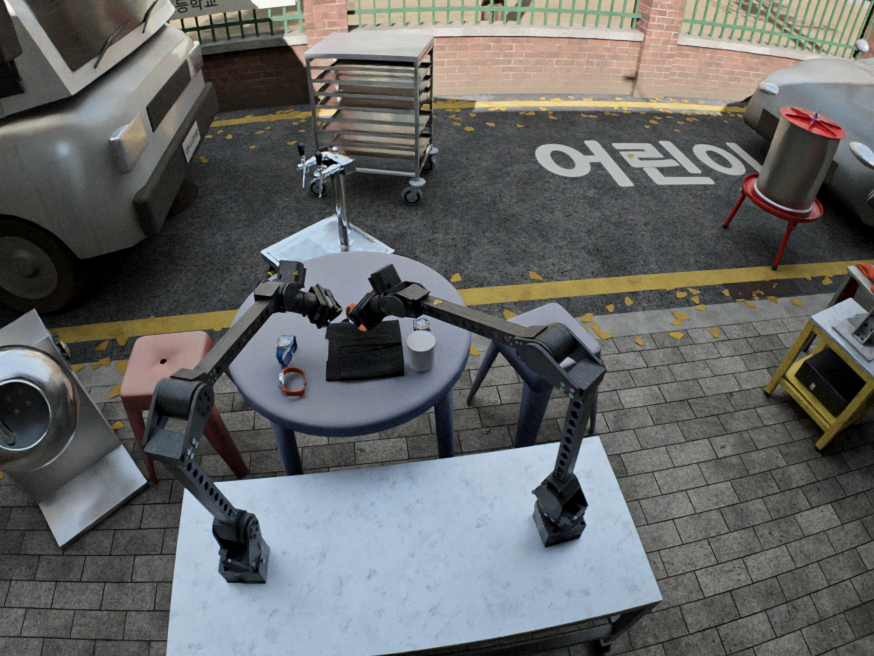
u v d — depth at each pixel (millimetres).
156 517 1714
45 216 2037
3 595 1437
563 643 1279
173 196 2492
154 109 2318
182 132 2665
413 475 1330
